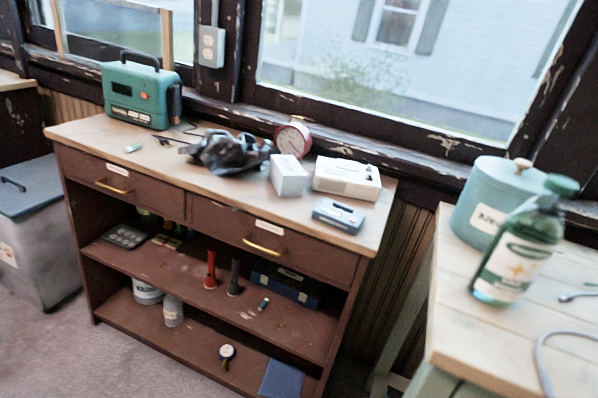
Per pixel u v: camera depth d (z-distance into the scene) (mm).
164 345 1247
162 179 851
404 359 1349
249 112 1103
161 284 1090
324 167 901
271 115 1112
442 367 523
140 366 1257
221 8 1029
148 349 1318
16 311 1368
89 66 1275
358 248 719
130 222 1330
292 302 1111
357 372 1374
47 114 1532
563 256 800
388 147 1024
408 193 1034
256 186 855
